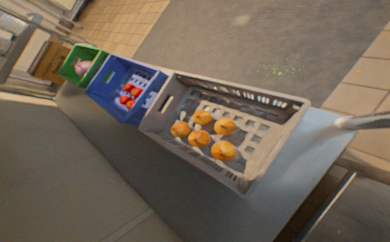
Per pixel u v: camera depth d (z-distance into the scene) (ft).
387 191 0.972
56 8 6.270
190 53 2.992
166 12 3.757
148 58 3.592
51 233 1.094
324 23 1.999
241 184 0.927
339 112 1.690
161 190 1.563
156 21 3.855
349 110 1.653
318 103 1.787
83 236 1.157
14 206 1.169
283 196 1.085
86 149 2.343
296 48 2.074
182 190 1.455
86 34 5.929
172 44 3.322
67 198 1.412
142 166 1.767
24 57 6.357
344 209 1.038
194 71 2.813
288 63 2.073
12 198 1.220
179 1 3.635
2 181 1.323
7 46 3.272
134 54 3.914
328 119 1.085
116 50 4.452
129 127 2.060
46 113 3.036
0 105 2.612
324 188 1.576
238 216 1.181
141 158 1.808
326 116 1.095
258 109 1.294
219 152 1.111
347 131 0.992
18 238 0.994
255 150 1.218
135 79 2.230
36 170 1.581
